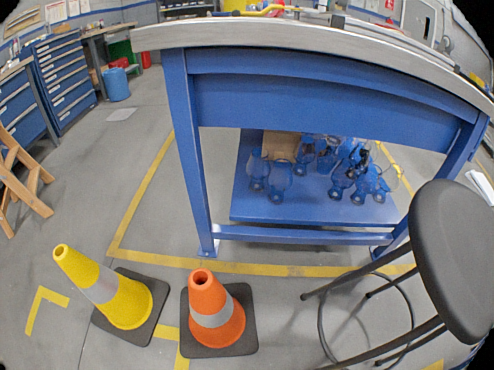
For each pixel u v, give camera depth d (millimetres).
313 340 651
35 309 645
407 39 303
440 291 167
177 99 421
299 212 795
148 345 635
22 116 1082
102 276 515
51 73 1347
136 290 671
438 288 171
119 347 615
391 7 2257
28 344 508
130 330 651
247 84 438
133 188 1199
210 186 1208
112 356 585
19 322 568
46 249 878
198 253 907
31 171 1072
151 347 631
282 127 509
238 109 484
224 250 925
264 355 624
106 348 603
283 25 274
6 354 380
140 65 2901
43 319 624
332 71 351
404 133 467
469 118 333
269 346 647
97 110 2100
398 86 343
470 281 151
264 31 285
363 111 447
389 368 382
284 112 479
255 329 675
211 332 534
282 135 907
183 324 684
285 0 2647
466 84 249
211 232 796
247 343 641
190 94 423
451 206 240
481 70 2162
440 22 1969
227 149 1466
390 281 578
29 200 903
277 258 896
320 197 850
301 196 854
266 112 484
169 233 985
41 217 1025
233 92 454
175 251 918
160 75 2941
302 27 273
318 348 629
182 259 891
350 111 453
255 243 950
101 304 531
